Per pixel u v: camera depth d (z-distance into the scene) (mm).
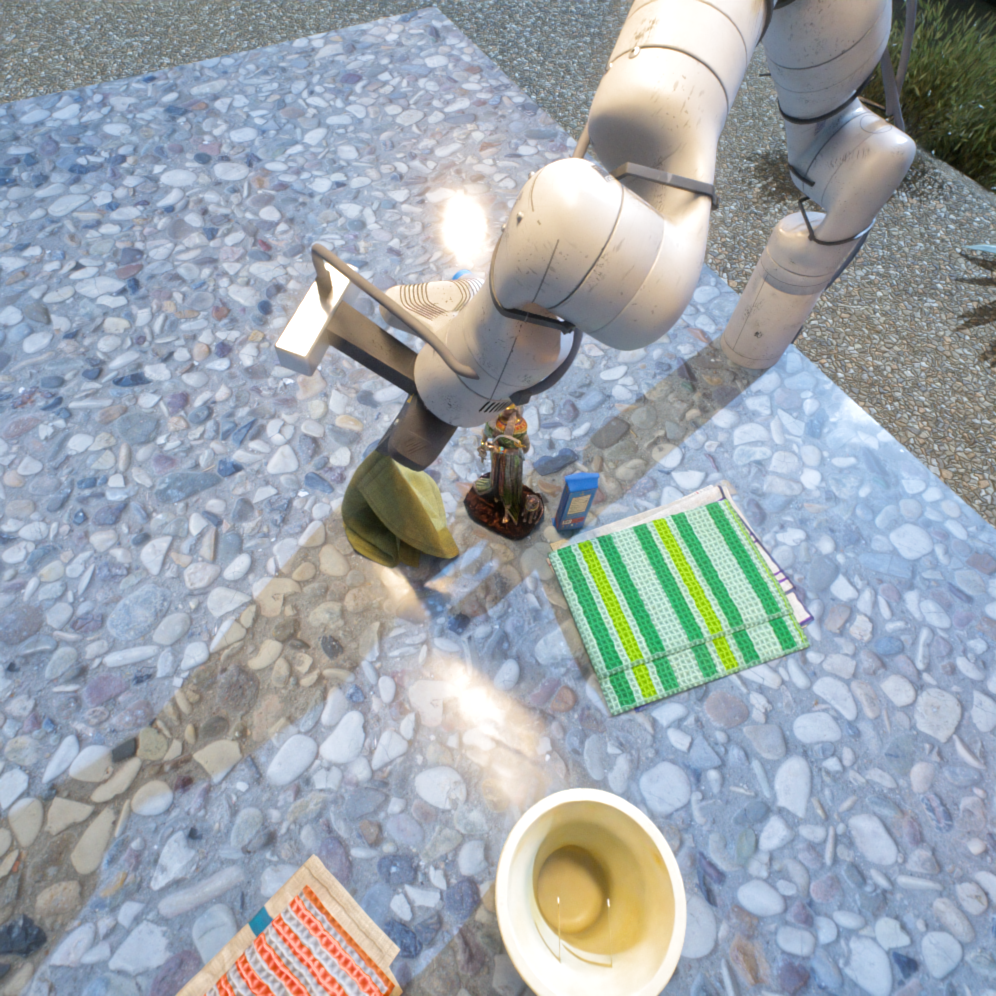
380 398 884
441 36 1388
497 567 759
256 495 800
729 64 312
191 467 818
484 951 571
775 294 818
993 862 620
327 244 1043
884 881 608
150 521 778
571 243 290
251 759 645
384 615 725
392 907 586
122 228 1046
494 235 1066
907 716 685
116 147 1154
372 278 1005
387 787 635
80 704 668
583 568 746
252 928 564
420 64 1329
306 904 563
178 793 628
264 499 798
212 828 614
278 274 1003
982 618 744
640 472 834
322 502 798
